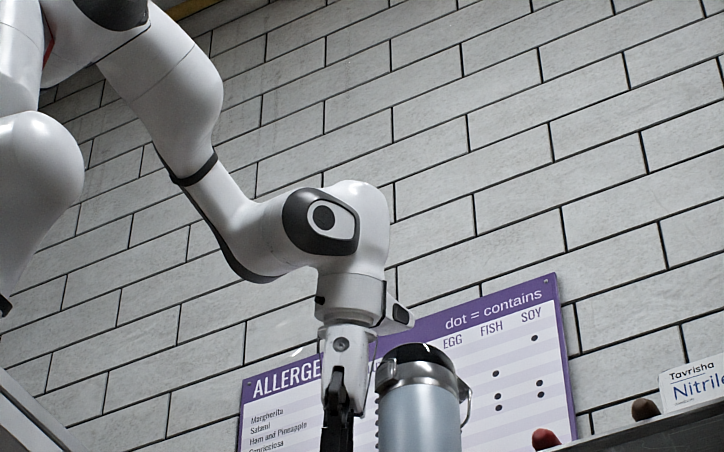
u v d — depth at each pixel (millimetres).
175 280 2636
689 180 2142
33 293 2849
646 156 2222
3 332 2817
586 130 2327
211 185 1747
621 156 2248
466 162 2429
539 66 2496
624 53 2400
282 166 2691
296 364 2302
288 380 2287
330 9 2956
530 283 2152
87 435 2482
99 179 2994
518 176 2344
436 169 2458
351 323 1759
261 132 2799
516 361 2068
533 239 2230
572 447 1088
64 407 2564
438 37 2700
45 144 1236
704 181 2125
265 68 2940
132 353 2563
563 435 1941
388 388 1336
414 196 2442
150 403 2449
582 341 2049
